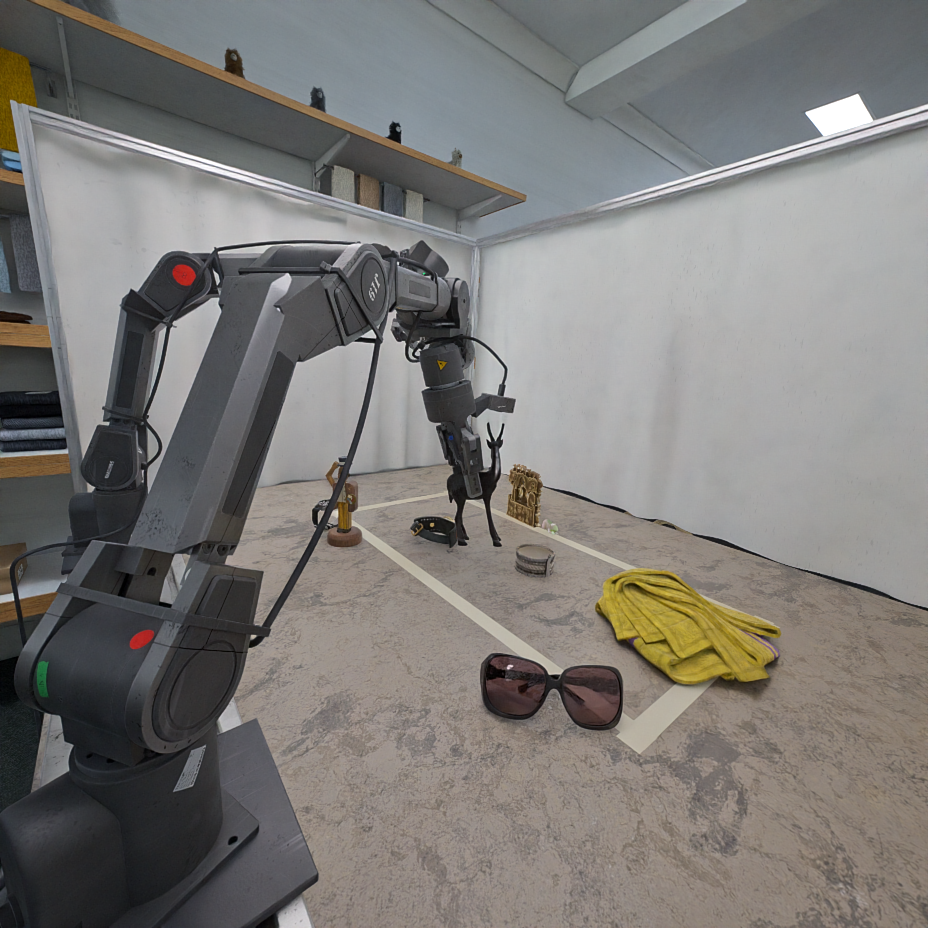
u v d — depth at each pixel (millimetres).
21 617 607
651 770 380
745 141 3515
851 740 426
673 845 322
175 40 1657
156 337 625
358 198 2059
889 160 675
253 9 1781
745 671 482
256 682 457
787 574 779
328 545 796
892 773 394
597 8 2310
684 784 369
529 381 1306
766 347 828
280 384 279
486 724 418
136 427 661
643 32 2428
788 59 2619
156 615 212
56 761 319
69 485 1722
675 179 3785
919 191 655
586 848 316
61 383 837
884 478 719
